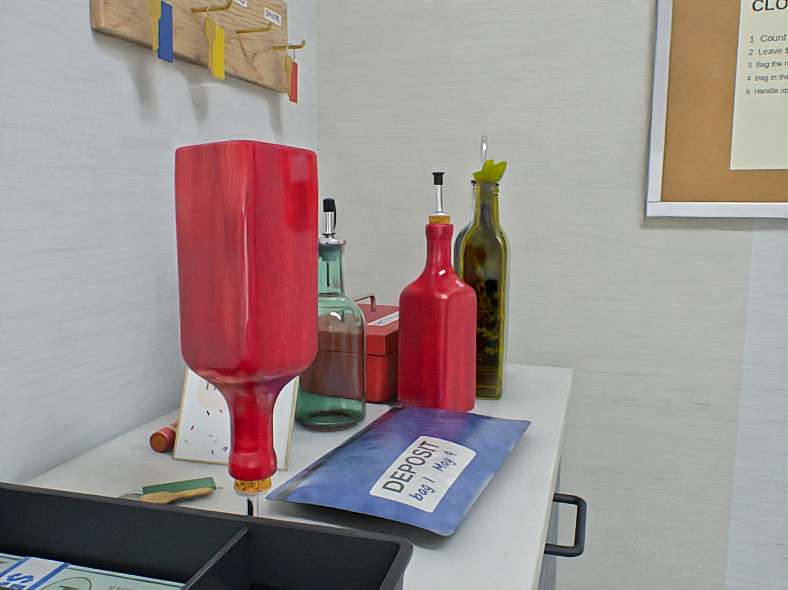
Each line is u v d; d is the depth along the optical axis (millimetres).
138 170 726
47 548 439
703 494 1060
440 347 734
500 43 1061
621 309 1060
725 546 1061
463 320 754
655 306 1045
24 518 442
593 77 1028
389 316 918
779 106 951
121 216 704
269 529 397
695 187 996
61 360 634
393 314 934
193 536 410
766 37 944
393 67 1114
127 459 630
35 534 440
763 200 973
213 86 856
